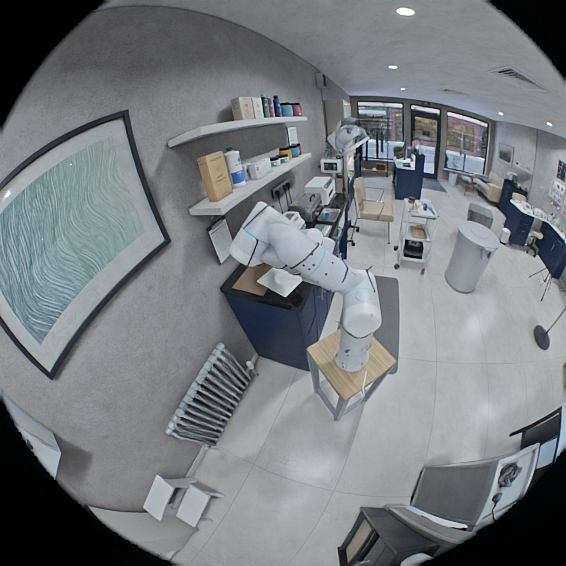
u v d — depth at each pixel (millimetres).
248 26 686
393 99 4210
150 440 587
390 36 795
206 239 1005
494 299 1660
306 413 1253
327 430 1125
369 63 1642
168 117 600
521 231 2045
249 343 1551
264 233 556
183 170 773
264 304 1076
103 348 479
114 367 514
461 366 1246
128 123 431
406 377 1335
